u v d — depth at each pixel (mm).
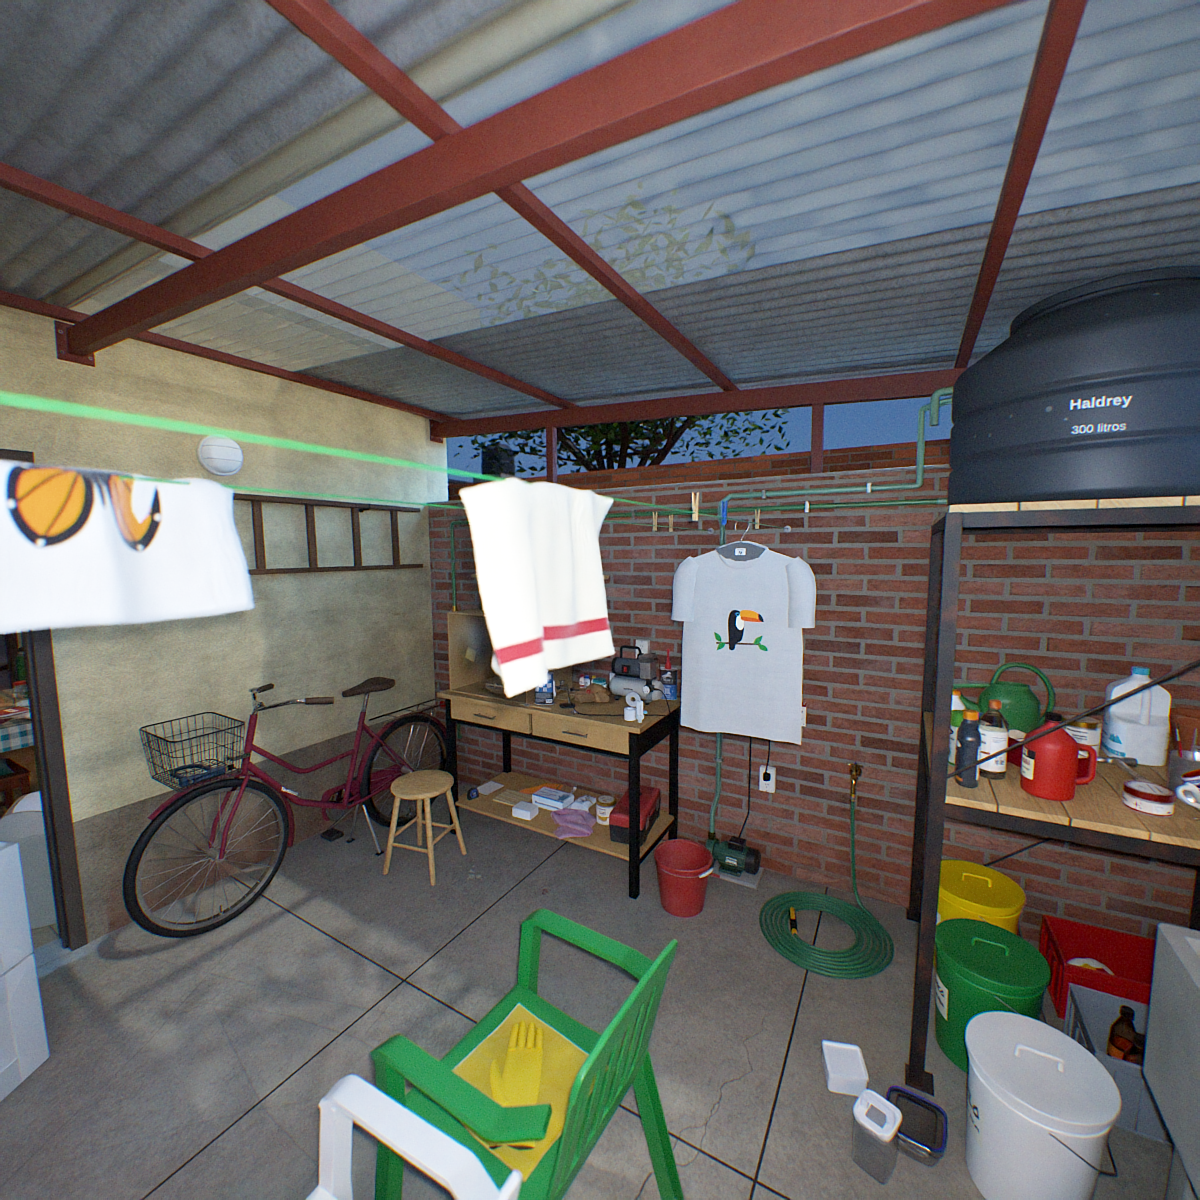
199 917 2408
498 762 3653
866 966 2094
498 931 2327
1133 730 1705
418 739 3795
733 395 2713
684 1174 1389
